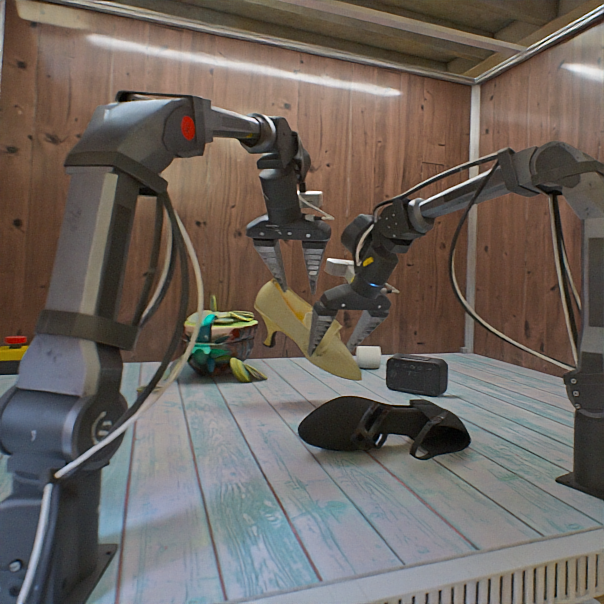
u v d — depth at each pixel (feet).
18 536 1.181
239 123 2.118
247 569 1.410
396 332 5.181
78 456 1.257
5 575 1.169
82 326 1.330
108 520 1.650
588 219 2.074
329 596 1.321
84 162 1.437
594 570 1.593
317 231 2.746
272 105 4.761
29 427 1.278
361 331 3.175
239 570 1.404
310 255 2.916
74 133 4.147
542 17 9.802
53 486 1.225
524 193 2.349
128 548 1.492
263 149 2.393
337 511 1.768
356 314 5.023
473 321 5.451
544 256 4.522
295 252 4.809
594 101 4.084
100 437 1.321
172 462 2.152
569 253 4.252
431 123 5.392
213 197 4.542
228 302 4.569
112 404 1.360
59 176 4.100
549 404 3.369
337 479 2.038
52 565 1.111
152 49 4.383
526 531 1.676
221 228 4.561
